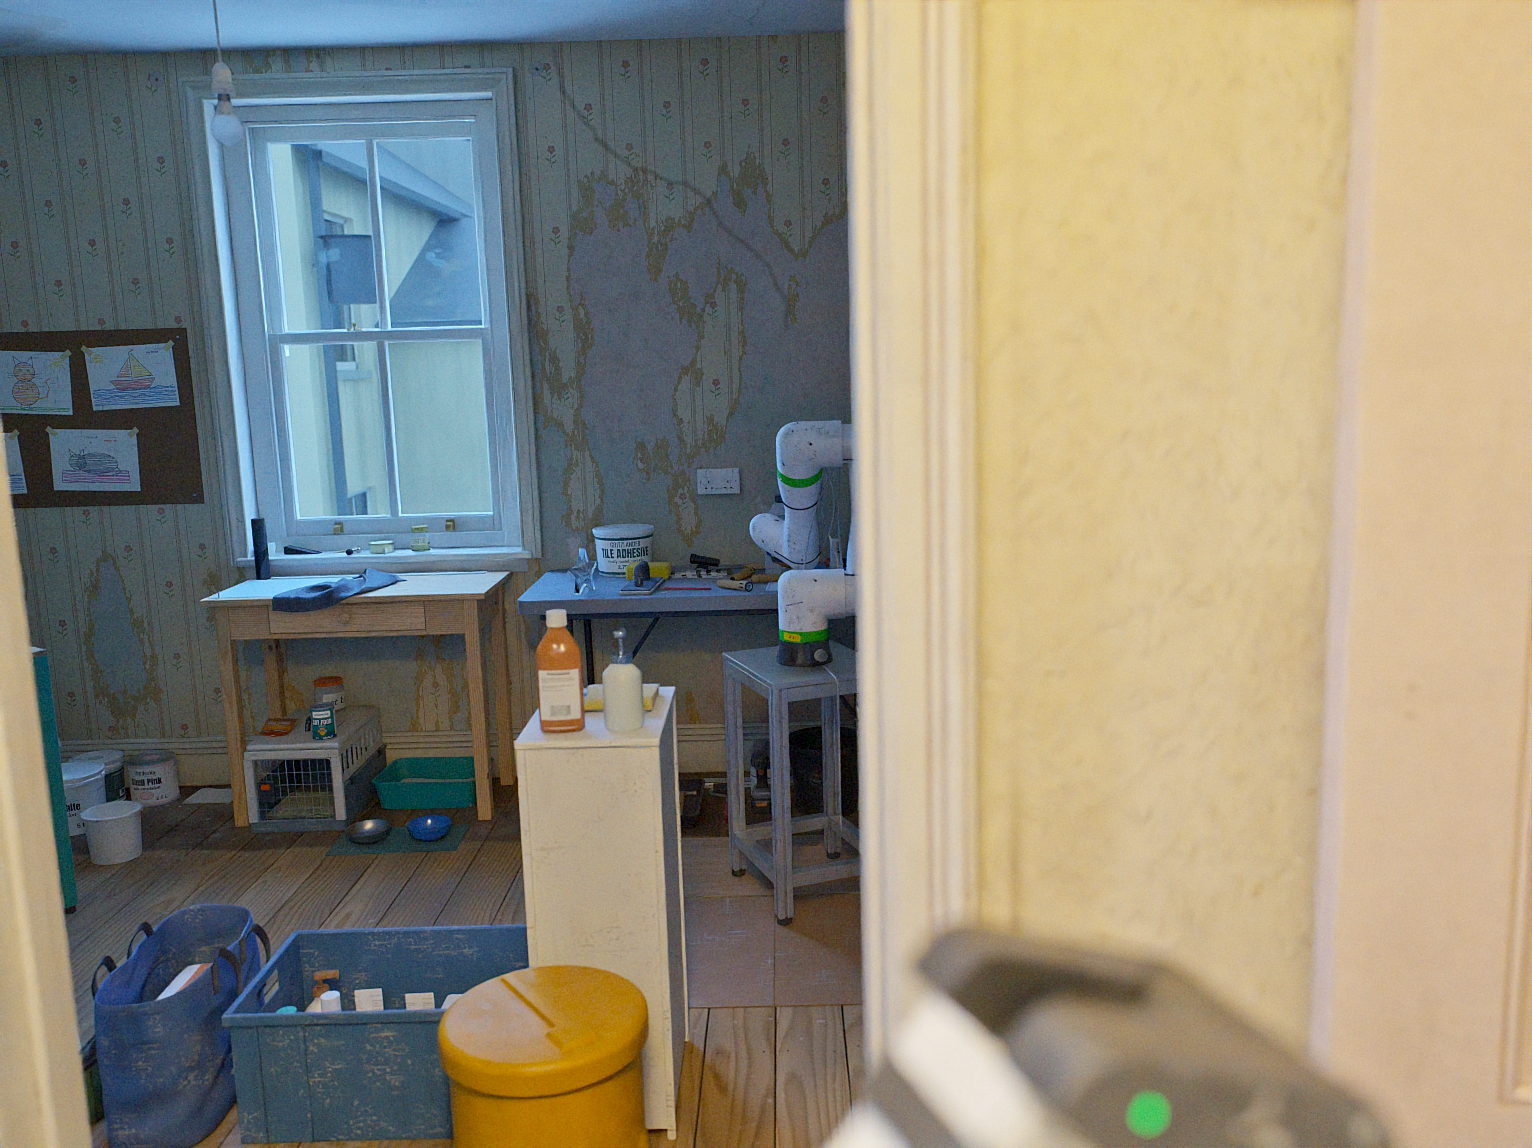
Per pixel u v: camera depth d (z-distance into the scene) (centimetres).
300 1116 252.1
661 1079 248.7
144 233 440.5
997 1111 34.9
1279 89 98.9
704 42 428.6
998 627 106.1
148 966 272.6
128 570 460.2
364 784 441.9
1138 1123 34.0
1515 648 90.7
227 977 264.4
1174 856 109.3
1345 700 91.9
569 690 240.1
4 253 442.0
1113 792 108.4
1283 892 109.7
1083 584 105.4
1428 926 94.4
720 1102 262.1
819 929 338.5
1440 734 92.0
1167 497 104.2
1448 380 87.8
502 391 458.6
